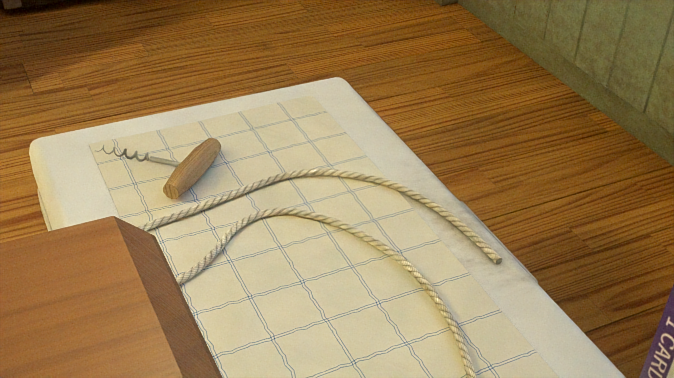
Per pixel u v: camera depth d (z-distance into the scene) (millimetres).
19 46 1932
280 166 911
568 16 1715
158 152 923
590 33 1668
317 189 881
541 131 1731
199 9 2116
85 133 948
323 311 743
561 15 1734
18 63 1872
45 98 1761
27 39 1960
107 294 98
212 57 1925
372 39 2023
